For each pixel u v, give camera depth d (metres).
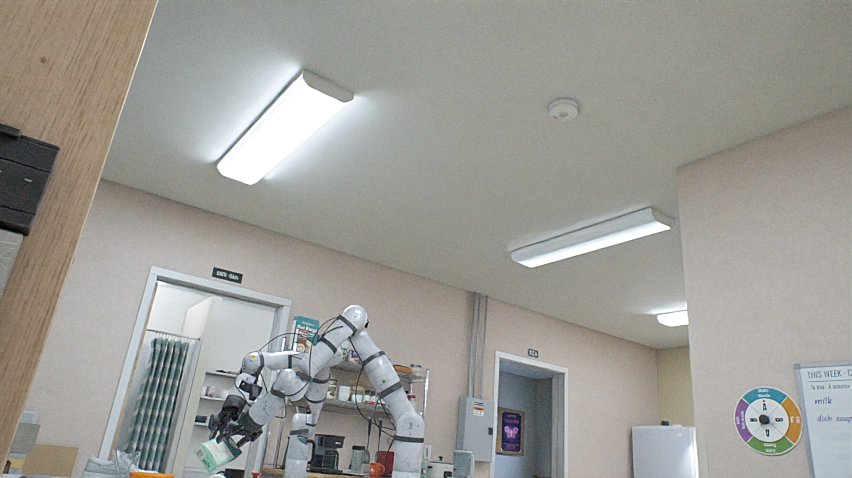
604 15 2.146
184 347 5.625
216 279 4.206
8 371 0.399
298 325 4.363
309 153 3.334
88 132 0.467
